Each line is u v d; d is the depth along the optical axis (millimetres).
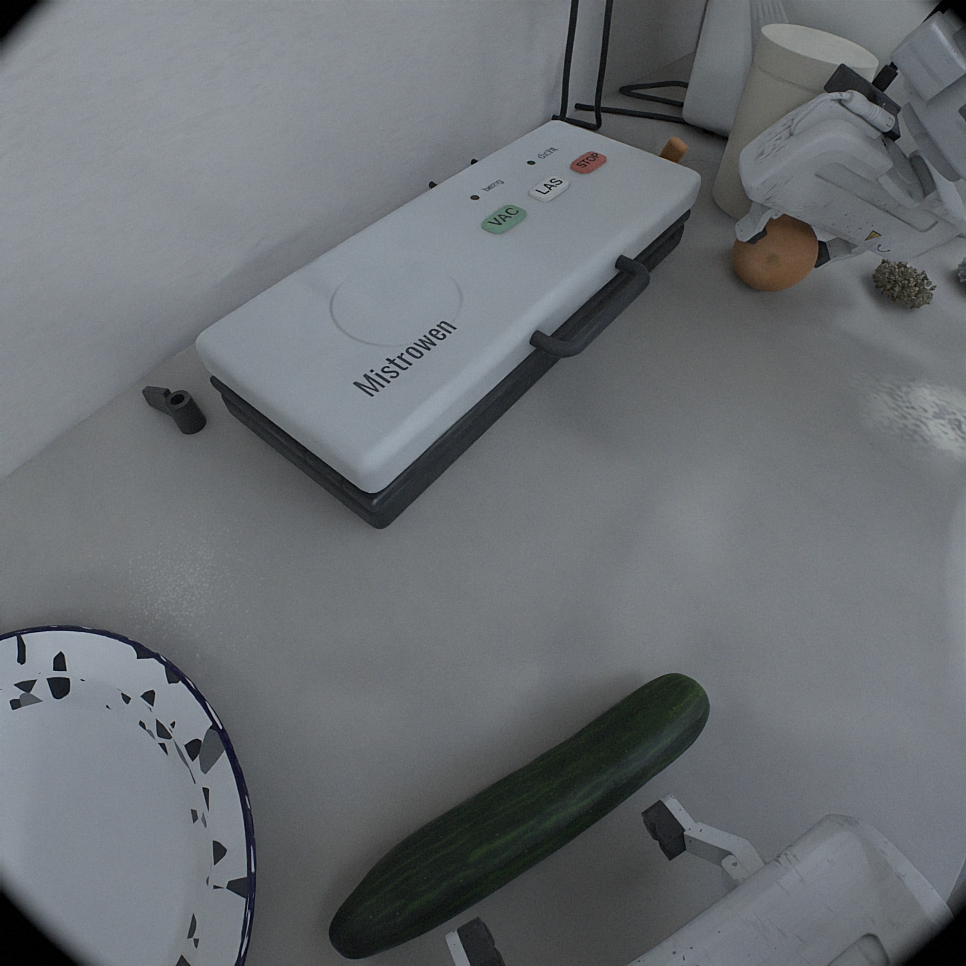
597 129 632
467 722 277
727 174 525
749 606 313
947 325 461
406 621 306
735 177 516
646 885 236
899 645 299
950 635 302
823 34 447
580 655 297
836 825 181
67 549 325
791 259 427
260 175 400
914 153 372
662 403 399
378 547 331
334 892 232
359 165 469
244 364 305
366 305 333
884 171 340
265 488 353
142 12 274
